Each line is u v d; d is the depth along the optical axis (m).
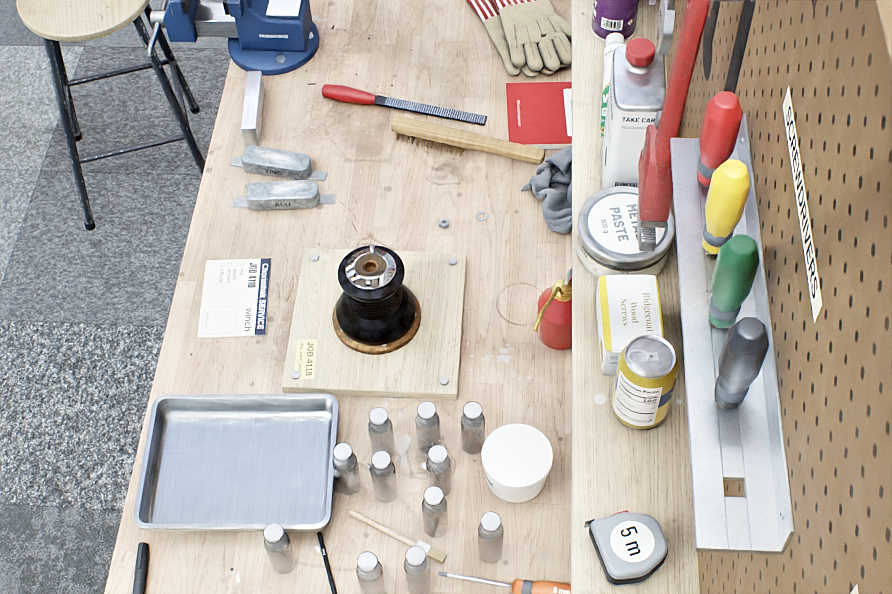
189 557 1.593
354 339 1.750
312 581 1.570
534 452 1.601
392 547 1.596
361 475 1.660
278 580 1.572
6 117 3.344
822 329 0.752
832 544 0.708
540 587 1.529
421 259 1.856
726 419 0.895
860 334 0.669
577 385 1.367
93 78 3.102
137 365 2.845
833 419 0.718
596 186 1.542
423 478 1.655
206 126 3.302
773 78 0.924
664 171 1.187
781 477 0.838
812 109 0.797
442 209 1.938
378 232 1.913
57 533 2.593
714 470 0.870
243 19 2.075
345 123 2.056
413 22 2.203
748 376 0.849
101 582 2.524
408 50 2.159
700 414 0.898
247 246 1.903
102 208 3.137
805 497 0.778
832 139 0.743
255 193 1.928
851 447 0.677
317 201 1.941
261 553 1.595
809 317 0.787
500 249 1.887
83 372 2.837
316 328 1.785
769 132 0.934
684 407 1.347
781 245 0.878
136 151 3.254
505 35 2.145
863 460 0.653
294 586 1.566
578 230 1.440
